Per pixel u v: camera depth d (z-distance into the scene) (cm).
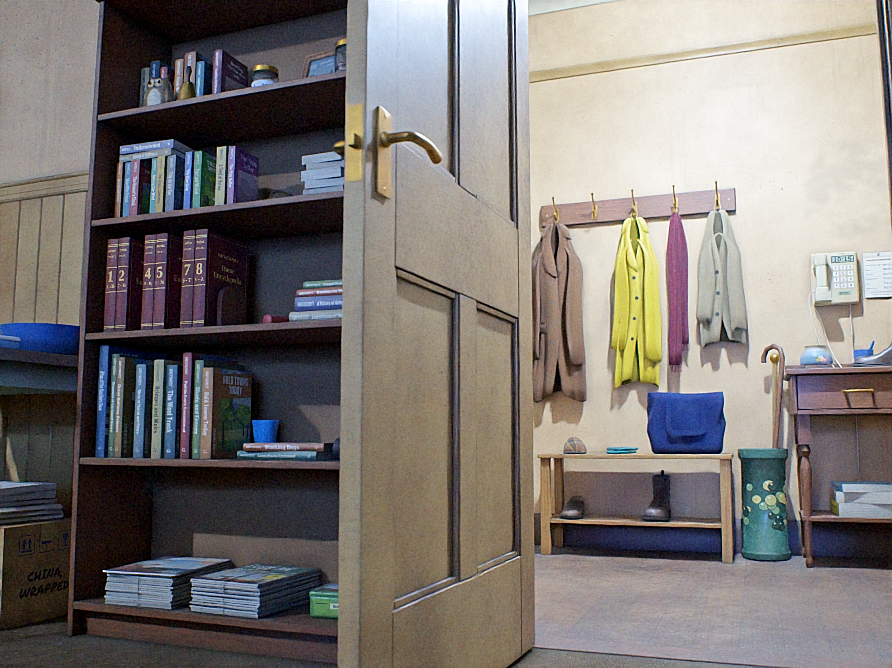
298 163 235.6
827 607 245.6
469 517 163.4
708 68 389.7
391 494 132.1
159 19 240.7
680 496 374.0
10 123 282.8
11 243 274.8
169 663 186.2
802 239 367.2
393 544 132.9
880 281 353.5
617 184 399.3
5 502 227.0
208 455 204.9
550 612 242.3
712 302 370.3
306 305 200.5
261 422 221.0
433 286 152.5
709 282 370.7
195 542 234.4
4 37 288.7
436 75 160.2
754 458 343.3
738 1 388.0
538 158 414.8
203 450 205.4
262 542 226.8
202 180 219.9
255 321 235.1
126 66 237.2
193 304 211.5
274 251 235.3
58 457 257.8
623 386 388.2
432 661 144.0
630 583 289.5
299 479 224.8
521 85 209.3
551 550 361.5
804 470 322.4
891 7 185.7
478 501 171.5
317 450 198.1
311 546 221.4
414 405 144.5
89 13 275.2
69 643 202.8
